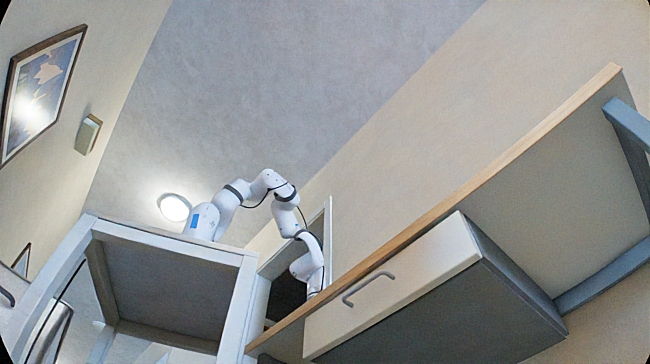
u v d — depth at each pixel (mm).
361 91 2314
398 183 1666
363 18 2031
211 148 2598
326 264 1781
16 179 1294
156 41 2104
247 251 714
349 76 2252
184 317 861
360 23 2049
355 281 700
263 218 3038
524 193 557
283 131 2505
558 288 726
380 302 603
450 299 560
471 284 536
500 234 616
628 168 523
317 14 2020
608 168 523
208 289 781
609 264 674
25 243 1840
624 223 603
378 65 2206
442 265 533
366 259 689
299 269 1192
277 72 2239
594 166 521
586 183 543
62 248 562
